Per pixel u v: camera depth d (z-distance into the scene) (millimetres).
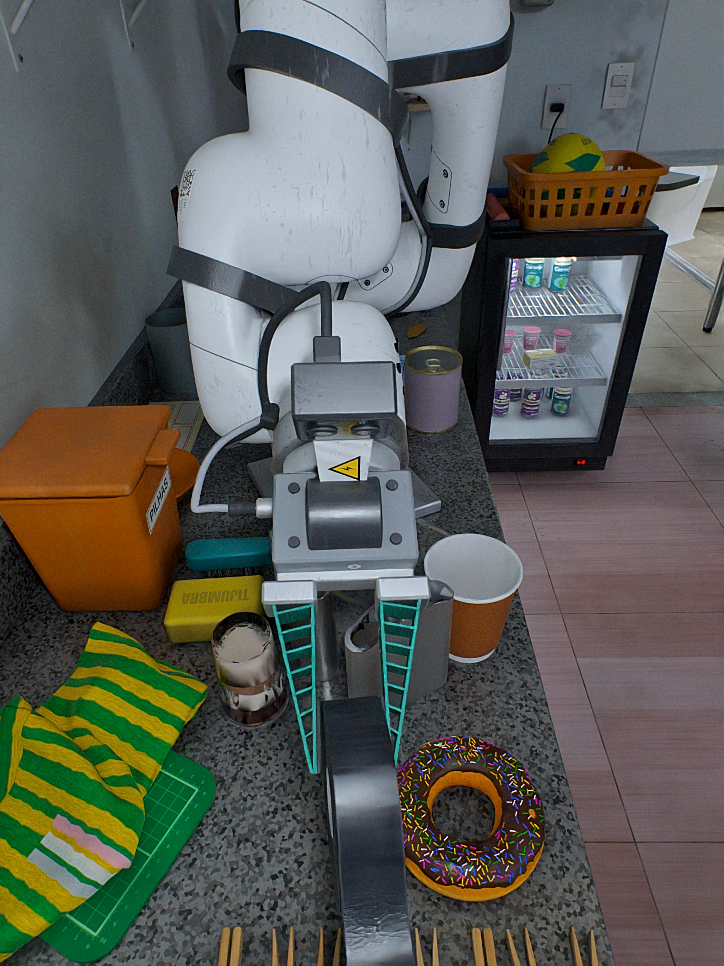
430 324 1128
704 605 1743
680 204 4121
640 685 1545
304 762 472
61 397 723
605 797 1330
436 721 496
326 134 318
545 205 1776
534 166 1772
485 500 717
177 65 1184
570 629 1692
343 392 246
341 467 301
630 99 1954
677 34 2425
